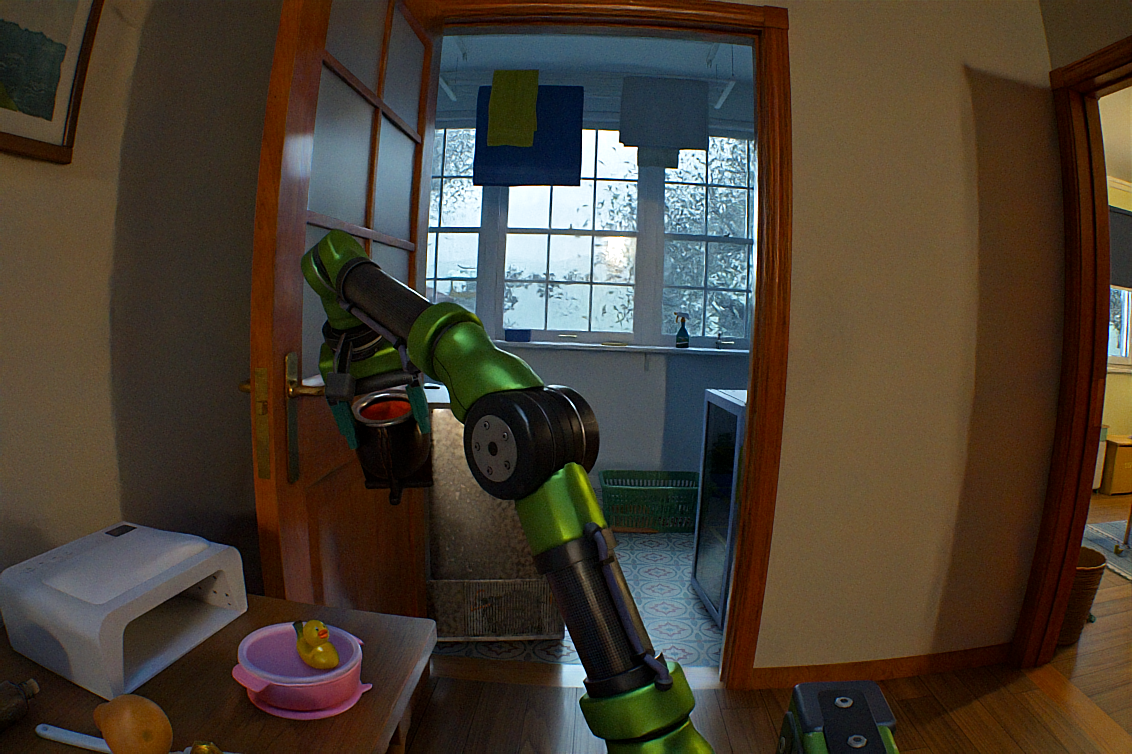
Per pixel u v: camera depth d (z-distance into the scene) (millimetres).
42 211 694
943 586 1991
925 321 1907
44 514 723
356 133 1306
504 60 4086
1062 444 1862
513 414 461
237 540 1337
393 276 1665
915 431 1942
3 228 617
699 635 2444
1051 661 1928
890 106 1841
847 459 1958
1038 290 1879
